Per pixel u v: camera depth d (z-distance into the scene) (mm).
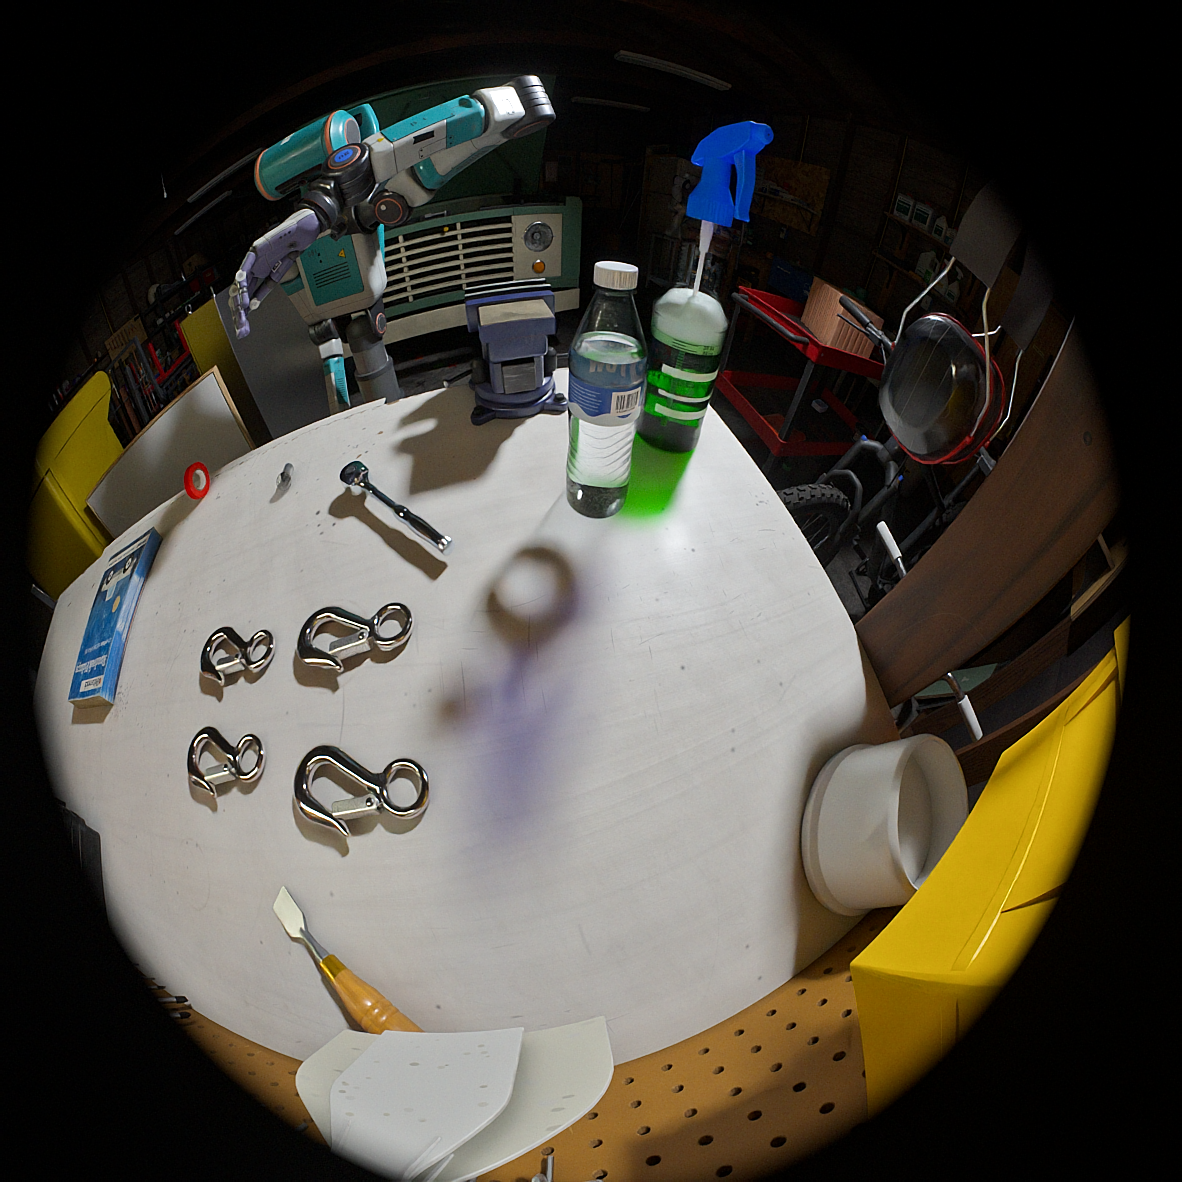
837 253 1903
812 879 173
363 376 784
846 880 147
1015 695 507
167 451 712
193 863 135
